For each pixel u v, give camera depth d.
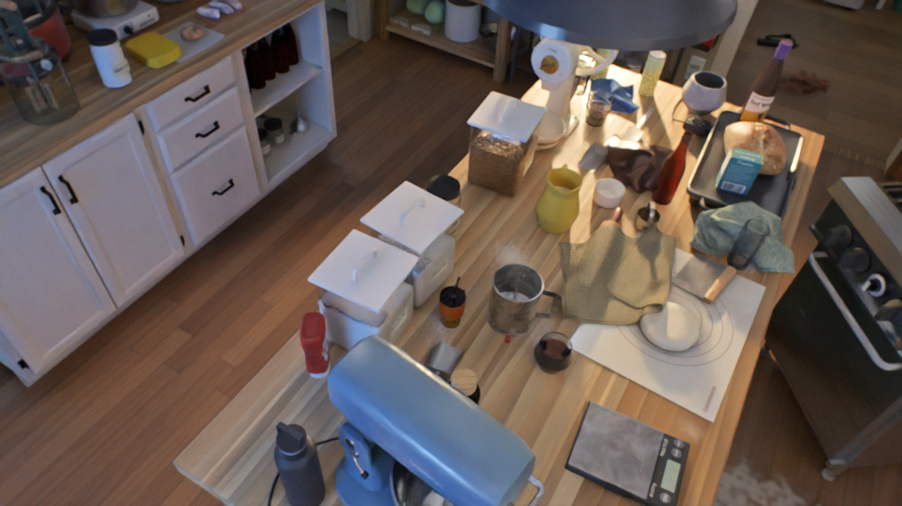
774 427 2.420
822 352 2.177
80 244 2.182
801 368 2.290
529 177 1.936
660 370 1.483
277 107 3.408
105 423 2.277
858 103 4.029
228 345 2.531
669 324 1.540
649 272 1.685
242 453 1.290
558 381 1.449
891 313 1.781
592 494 1.274
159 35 2.291
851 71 4.301
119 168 2.198
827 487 2.268
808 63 4.342
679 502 1.273
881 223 1.850
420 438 0.945
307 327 1.311
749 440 2.377
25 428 2.247
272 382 1.405
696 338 1.522
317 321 1.323
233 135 2.625
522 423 1.372
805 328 2.260
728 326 1.584
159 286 2.713
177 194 2.494
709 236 1.762
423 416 0.965
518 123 1.741
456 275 1.650
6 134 1.934
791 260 1.741
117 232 2.307
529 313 1.474
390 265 1.360
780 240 1.778
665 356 1.511
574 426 1.374
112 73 2.080
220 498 1.249
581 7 0.672
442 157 3.419
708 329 1.574
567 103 2.072
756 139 1.875
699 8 0.689
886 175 3.510
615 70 2.392
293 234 2.967
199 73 2.337
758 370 2.594
